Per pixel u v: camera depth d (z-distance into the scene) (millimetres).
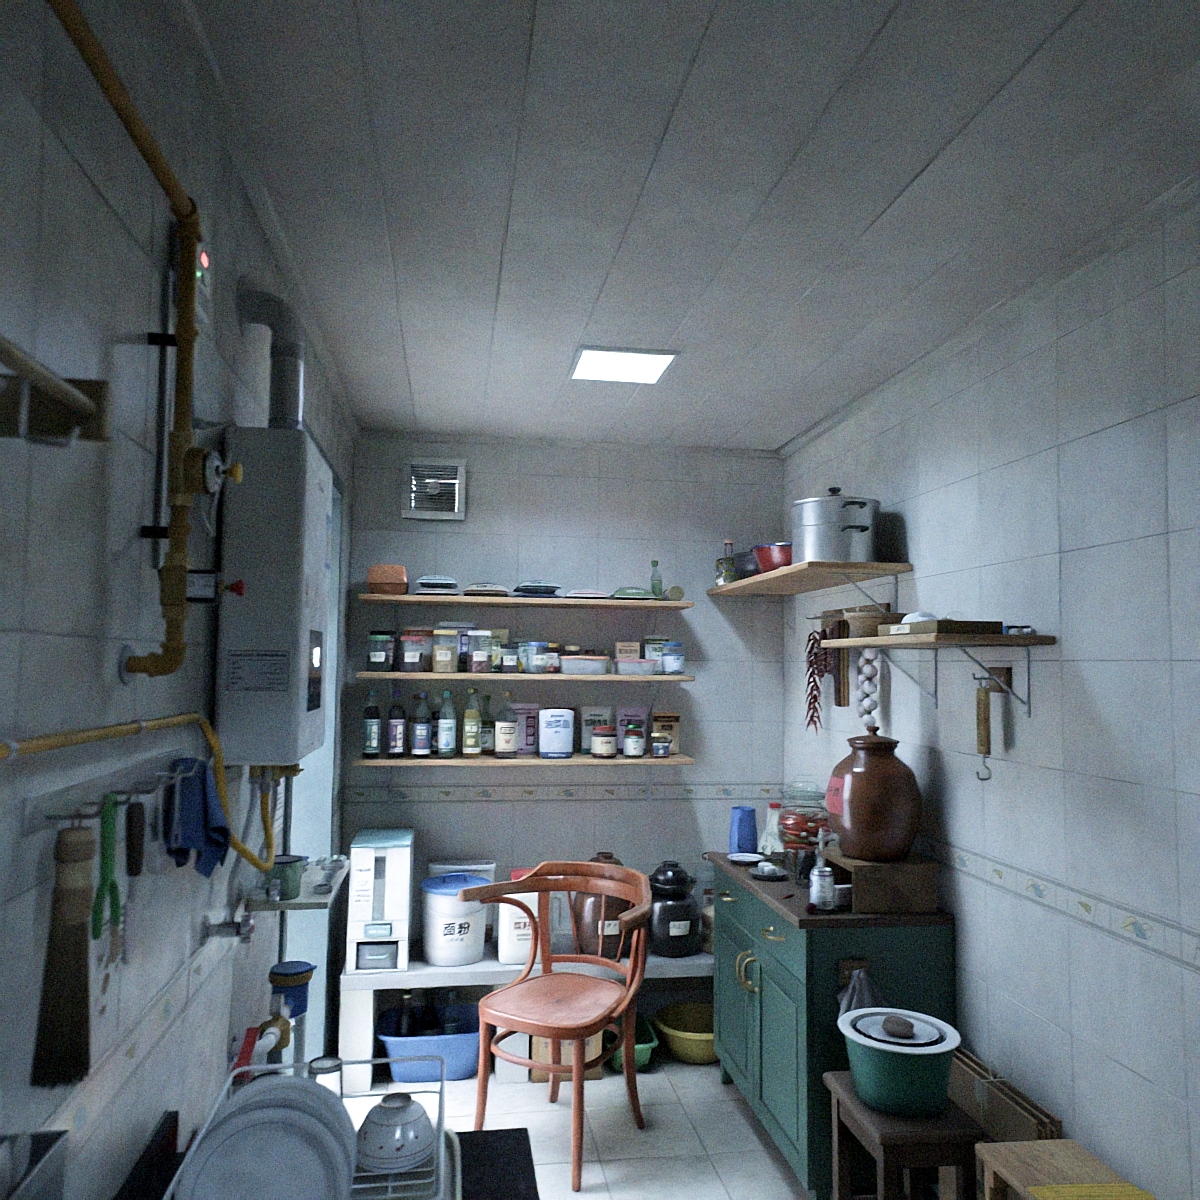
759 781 3972
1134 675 1969
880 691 3111
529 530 3886
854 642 2600
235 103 1590
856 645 2593
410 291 2365
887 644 2414
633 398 3277
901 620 2628
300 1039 2305
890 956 2598
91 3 1063
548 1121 3092
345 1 1344
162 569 1197
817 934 2570
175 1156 1417
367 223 2006
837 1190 2398
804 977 2568
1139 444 1971
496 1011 2829
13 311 884
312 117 1625
